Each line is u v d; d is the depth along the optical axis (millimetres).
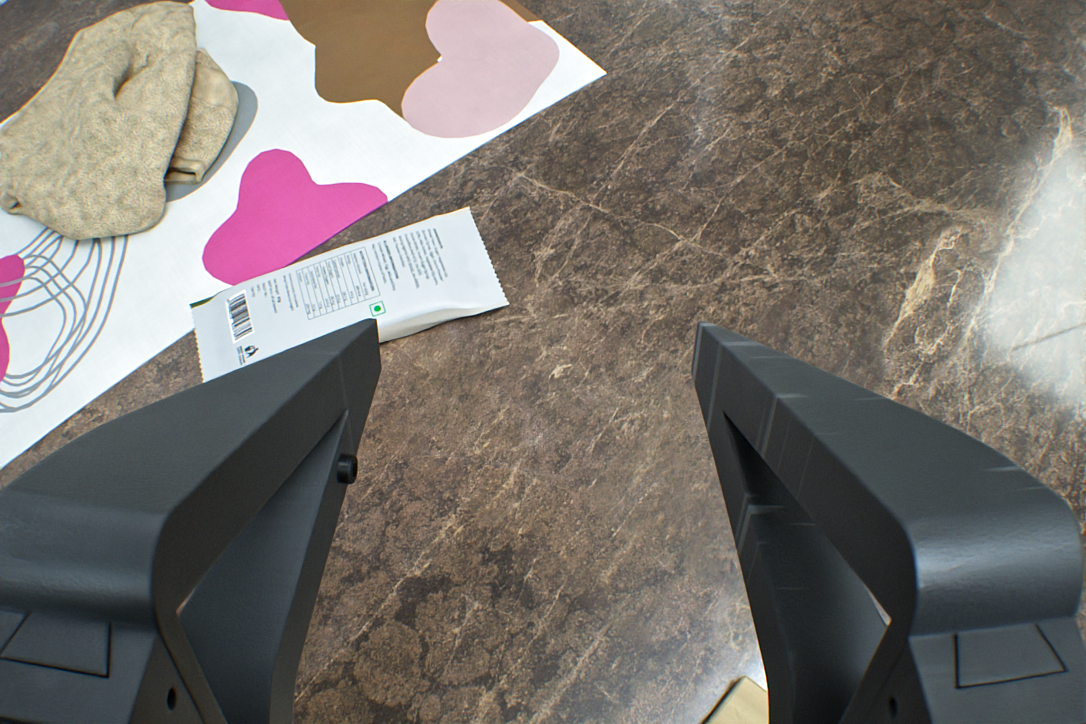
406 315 516
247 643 106
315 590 120
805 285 544
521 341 532
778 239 561
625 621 454
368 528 482
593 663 444
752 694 418
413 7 676
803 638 106
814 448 95
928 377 511
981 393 505
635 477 491
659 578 464
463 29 660
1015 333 523
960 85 627
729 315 536
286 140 614
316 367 118
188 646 79
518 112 616
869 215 568
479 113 617
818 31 655
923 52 645
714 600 456
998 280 542
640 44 648
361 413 139
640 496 485
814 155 593
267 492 100
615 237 565
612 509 483
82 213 552
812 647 105
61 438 512
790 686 102
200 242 575
